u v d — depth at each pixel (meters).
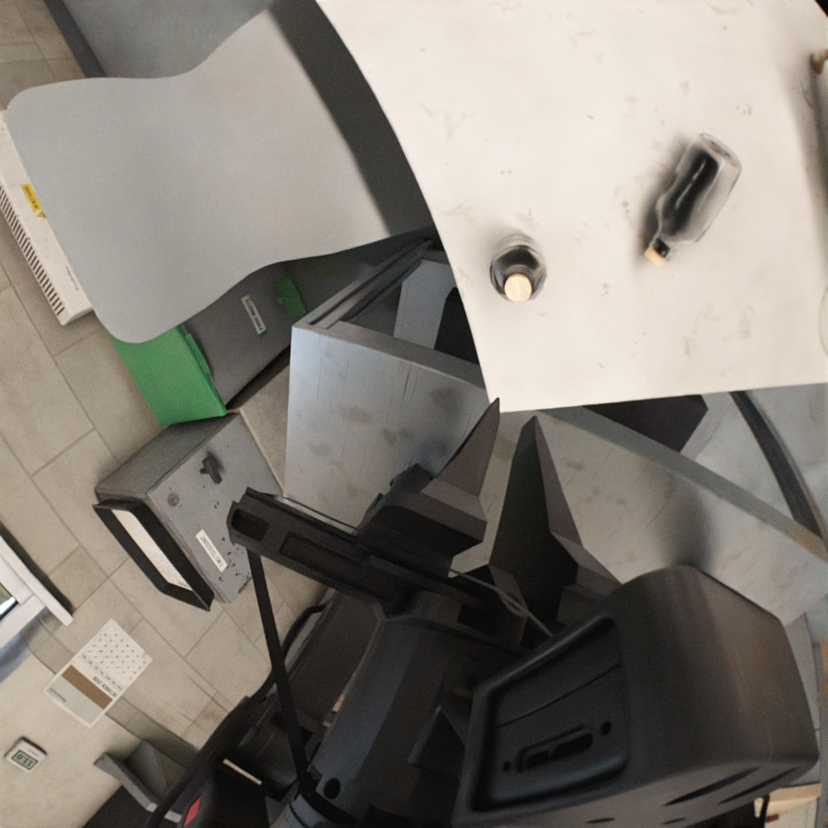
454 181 0.241
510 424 0.379
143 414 1.141
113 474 1.026
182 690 1.144
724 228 0.125
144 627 1.080
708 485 0.255
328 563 0.120
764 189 0.086
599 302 0.222
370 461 0.532
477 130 0.206
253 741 0.259
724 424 0.585
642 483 0.304
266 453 1.037
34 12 0.790
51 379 0.949
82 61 0.957
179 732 1.112
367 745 0.080
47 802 0.757
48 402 0.941
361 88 0.428
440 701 0.075
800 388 0.374
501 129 0.196
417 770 0.070
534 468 0.129
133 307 0.531
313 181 0.568
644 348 0.214
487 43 0.159
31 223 0.808
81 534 0.979
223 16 0.735
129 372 1.067
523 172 0.206
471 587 0.111
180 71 0.914
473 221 0.251
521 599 0.092
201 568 0.884
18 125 0.384
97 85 0.437
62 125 0.424
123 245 0.514
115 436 1.073
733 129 0.081
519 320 0.273
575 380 0.267
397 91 0.218
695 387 0.195
